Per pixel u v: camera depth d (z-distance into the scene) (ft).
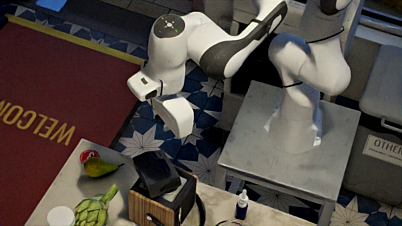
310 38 6.848
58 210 6.645
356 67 10.538
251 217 7.096
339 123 8.213
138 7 12.500
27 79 11.306
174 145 10.679
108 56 11.711
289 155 7.890
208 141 10.761
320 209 9.761
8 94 11.094
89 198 6.810
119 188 7.222
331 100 9.713
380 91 9.142
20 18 12.168
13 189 10.028
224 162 7.783
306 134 7.775
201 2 11.092
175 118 5.771
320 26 6.731
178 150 10.626
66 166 7.353
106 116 10.930
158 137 10.756
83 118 10.881
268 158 7.849
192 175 6.791
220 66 5.505
